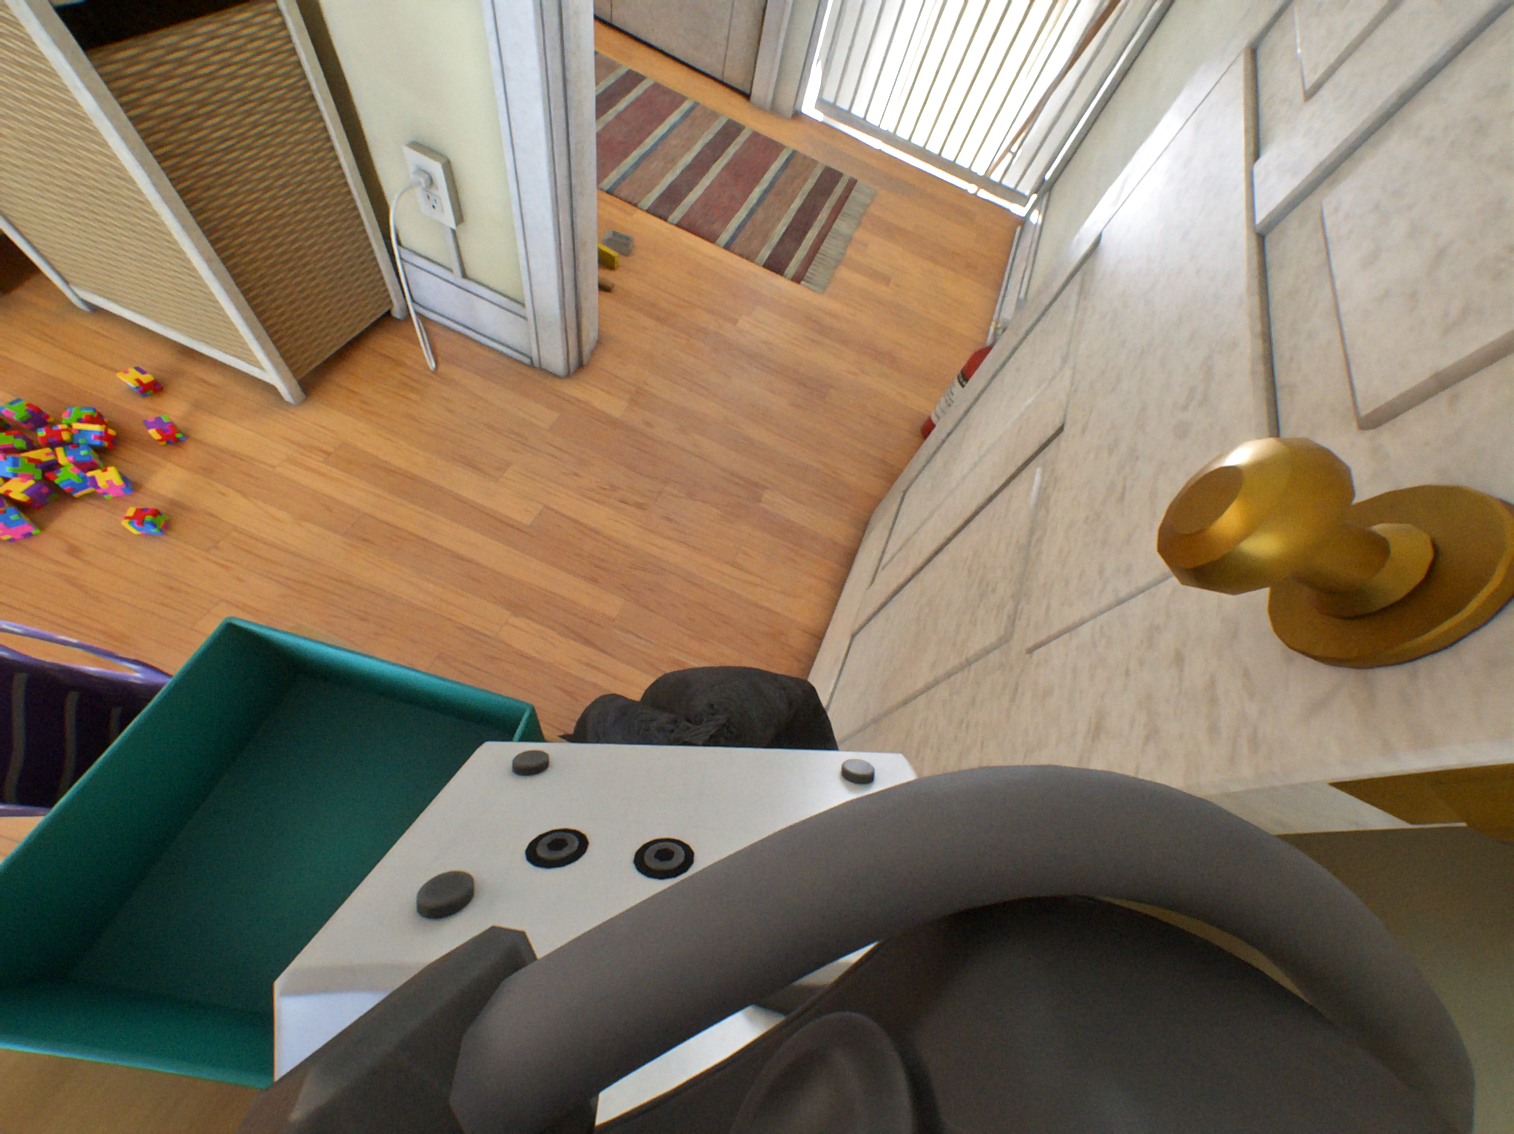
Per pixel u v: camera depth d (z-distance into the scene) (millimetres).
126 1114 199
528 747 109
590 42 940
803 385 1533
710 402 1430
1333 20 430
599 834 86
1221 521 185
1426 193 267
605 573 1150
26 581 937
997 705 383
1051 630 363
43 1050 160
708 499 1291
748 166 1955
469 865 78
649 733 174
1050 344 669
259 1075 165
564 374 1349
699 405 1417
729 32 2046
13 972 189
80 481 996
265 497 1074
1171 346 396
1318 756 187
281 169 976
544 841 83
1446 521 181
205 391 1146
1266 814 213
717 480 1322
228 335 1073
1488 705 158
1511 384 200
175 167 852
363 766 251
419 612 1036
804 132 2152
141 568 977
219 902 223
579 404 1335
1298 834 402
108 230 957
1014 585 453
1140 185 635
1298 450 177
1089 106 1890
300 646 221
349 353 1259
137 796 205
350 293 1185
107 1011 186
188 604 965
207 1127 200
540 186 1003
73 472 994
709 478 1319
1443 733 163
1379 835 364
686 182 1832
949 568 624
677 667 1093
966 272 1963
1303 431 266
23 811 536
